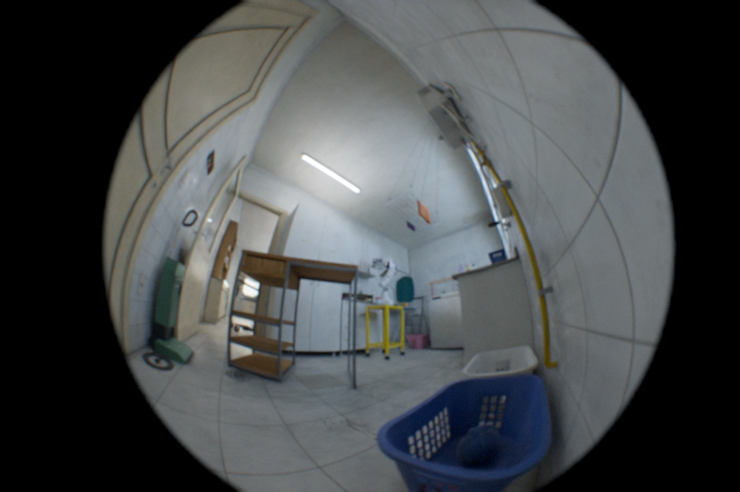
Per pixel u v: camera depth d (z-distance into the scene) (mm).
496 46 60
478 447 160
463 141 802
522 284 870
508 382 347
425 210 2878
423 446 220
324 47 725
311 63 878
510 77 96
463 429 314
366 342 2135
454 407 384
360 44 765
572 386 89
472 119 500
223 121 541
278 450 144
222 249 2146
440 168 2424
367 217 3654
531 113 117
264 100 951
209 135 479
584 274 123
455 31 83
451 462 162
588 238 103
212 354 618
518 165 303
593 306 93
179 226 551
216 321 1764
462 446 193
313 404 563
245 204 2858
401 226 4004
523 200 400
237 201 2442
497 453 130
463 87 305
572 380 99
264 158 1961
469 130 748
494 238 3424
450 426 322
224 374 465
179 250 614
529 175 260
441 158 2243
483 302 1026
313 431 326
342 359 1783
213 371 413
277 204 2319
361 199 3115
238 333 1789
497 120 262
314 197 2952
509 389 328
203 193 832
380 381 1070
